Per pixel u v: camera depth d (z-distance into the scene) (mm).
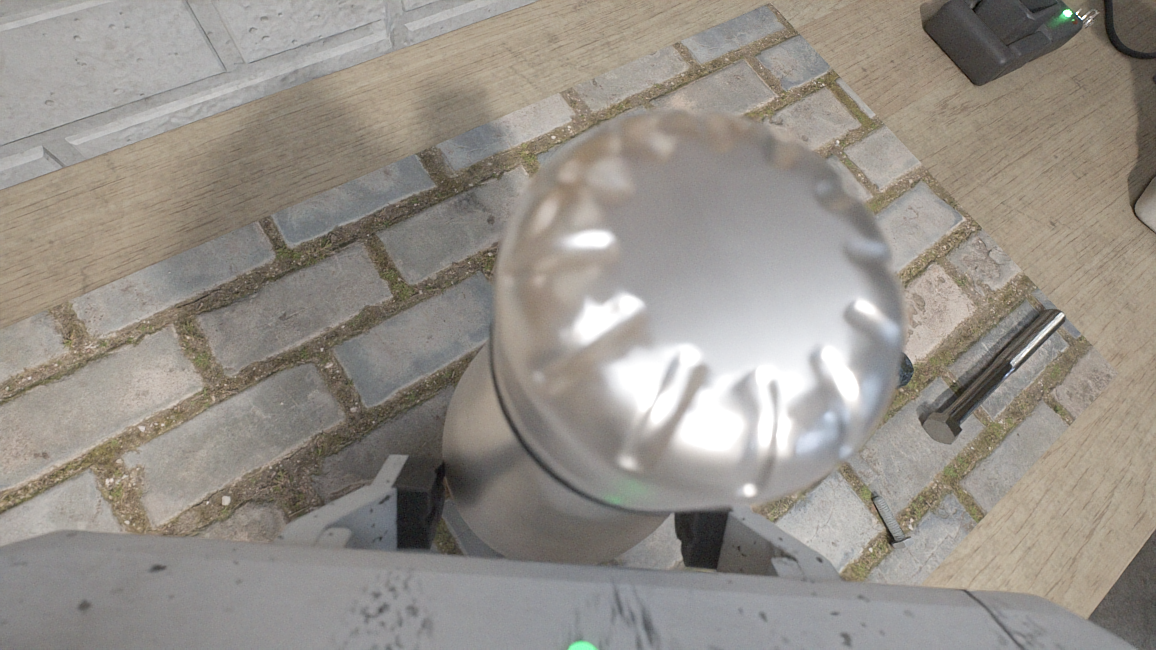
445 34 394
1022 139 453
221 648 74
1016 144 449
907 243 391
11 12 264
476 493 115
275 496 269
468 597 87
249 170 331
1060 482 345
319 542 106
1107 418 368
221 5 312
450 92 376
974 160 435
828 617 90
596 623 84
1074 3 535
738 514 131
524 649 79
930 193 412
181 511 261
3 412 263
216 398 281
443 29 420
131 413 272
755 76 426
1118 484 351
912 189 411
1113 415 369
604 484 53
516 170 360
